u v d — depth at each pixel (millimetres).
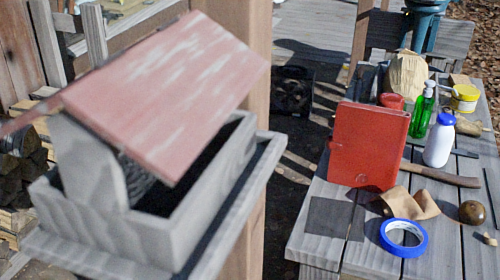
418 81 1387
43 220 437
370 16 2147
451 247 902
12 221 1641
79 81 344
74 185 387
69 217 417
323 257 882
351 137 999
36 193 416
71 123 346
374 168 1019
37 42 2151
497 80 4099
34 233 447
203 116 390
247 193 483
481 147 1224
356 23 2631
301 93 2871
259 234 823
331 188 1068
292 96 2865
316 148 2620
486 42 5019
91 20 1935
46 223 437
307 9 5068
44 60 2162
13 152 1658
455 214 988
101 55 2019
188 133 366
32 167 1699
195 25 484
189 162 346
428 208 974
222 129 566
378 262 869
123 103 351
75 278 1791
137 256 411
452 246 905
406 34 2110
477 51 4761
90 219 406
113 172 360
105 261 417
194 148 359
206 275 393
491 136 1275
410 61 1446
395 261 871
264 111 683
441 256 881
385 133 962
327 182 1088
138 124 344
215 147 562
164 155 337
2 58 1971
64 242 437
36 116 345
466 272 845
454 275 839
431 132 1098
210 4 554
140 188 491
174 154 343
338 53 3913
